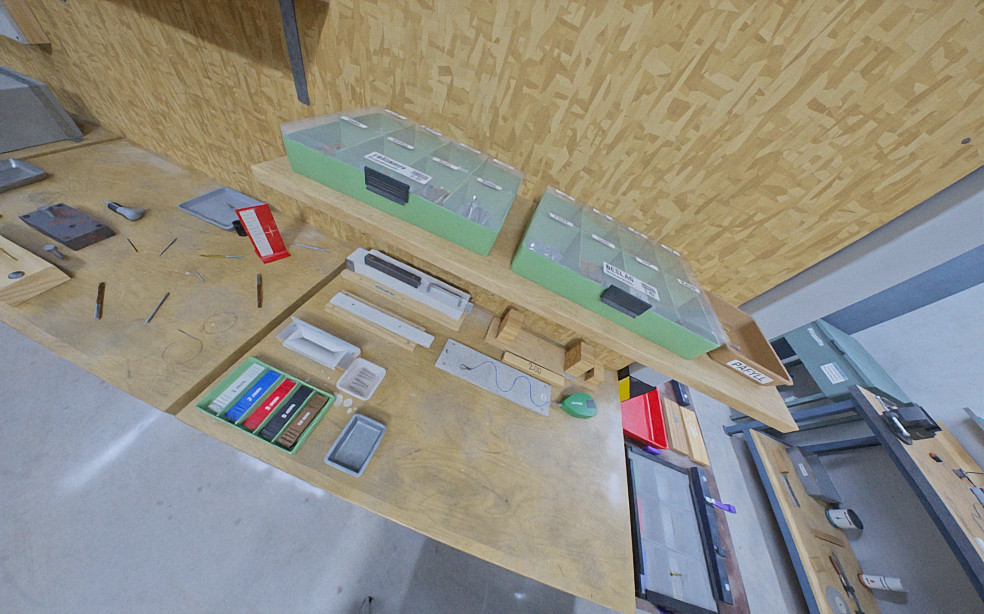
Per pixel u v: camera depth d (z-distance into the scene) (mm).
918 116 269
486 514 464
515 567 428
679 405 1164
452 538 427
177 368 445
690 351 328
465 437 539
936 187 303
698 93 328
